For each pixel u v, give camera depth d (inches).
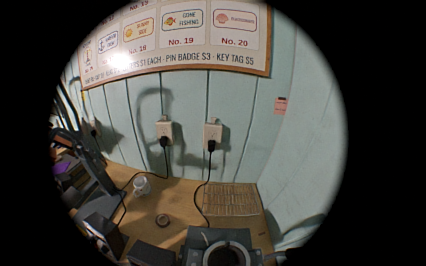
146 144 22.20
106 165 26.22
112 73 14.46
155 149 22.47
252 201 18.99
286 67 11.34
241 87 14.46
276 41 9.75
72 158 19.83
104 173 15.91
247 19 8.60
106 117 20.34
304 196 8.39
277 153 16.65
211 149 17.19
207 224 15.29
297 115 11.61
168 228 14.19
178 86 15.69
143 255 6.69
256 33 9.45
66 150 22.46
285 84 12.68
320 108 7.38
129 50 12.36
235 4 7.65
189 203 19.32
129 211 15.71
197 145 20.46
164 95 16.63
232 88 14.77
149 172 26.05
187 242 10.55
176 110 17.68
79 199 9.22
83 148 11.49
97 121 20.91
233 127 17.78
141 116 19.05
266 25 8.45
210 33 10.57
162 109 18.16
